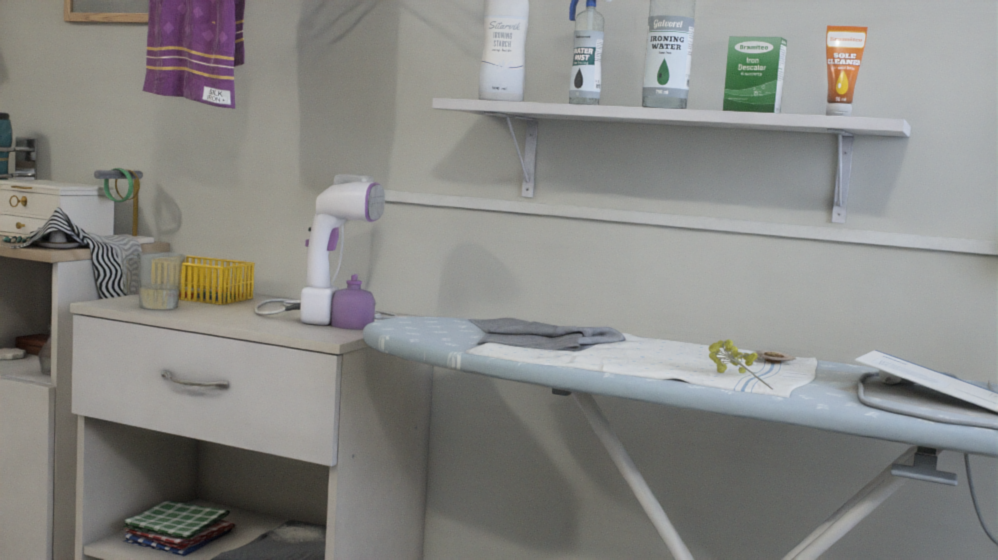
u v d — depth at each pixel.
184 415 1.982
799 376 1.590
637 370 1.557
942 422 1.355
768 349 1.921
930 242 1.787
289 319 2.049
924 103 1.784
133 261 2.329
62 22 2.520
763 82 1.692
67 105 2.535
